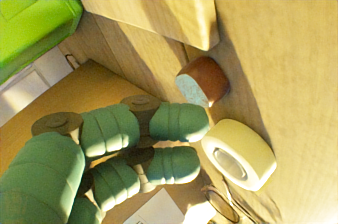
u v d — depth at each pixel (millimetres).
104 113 73
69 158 57
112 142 72
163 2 111
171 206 312
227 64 127
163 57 180
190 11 101
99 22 234
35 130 63
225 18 104
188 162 82
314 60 81
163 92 229
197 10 98
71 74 361
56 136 60
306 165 127
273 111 122
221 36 115
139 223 282
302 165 130
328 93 85
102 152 72
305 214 164
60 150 56
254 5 87
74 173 56
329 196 125
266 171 146
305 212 162
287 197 171
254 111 136
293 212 179
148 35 173
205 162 276
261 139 146
